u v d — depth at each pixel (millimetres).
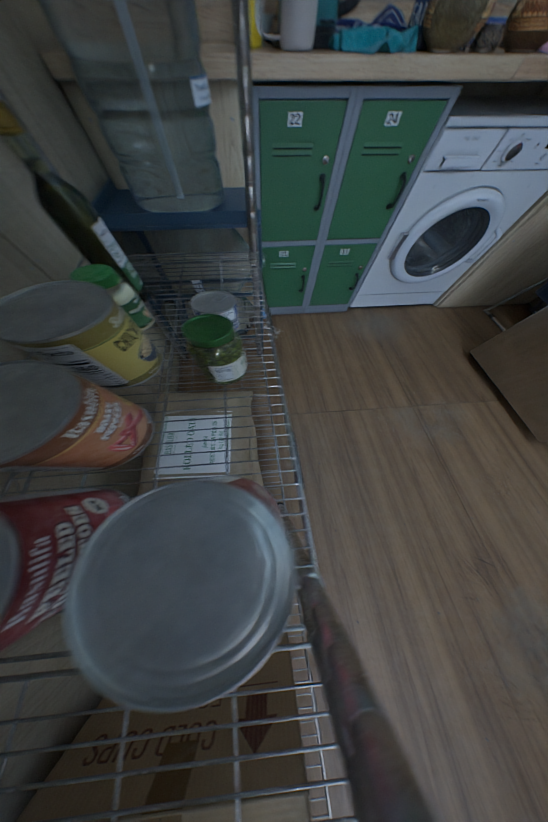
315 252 957
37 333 248
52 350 258
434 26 481
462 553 737
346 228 869
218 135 607
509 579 703
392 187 750
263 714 335
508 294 1310
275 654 441
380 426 968
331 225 854
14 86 401
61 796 264
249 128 387
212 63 488
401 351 1190
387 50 498
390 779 87
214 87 531
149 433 327
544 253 1053
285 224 838
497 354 1008
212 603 134
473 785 512
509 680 595
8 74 392
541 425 880
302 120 589
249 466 536
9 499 184
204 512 159
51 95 486
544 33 506
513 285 1242
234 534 152
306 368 1127
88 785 272
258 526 155
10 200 370
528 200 844
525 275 1177
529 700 578
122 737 196
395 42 494
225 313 383
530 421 914
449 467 880
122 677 119
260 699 357
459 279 1199
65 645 376
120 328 291
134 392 678
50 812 252
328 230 871
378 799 84
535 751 537
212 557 146
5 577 140
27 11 448
